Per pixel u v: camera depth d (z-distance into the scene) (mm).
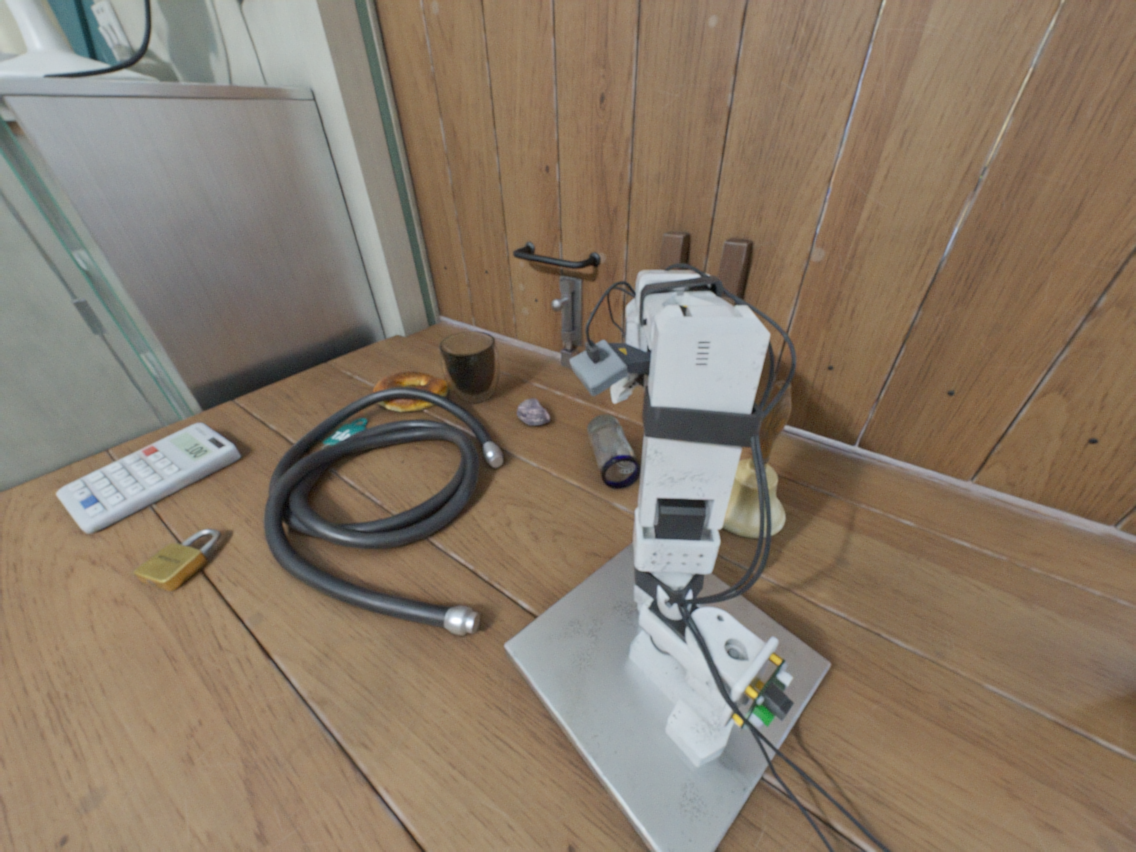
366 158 699
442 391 657
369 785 280
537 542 437
